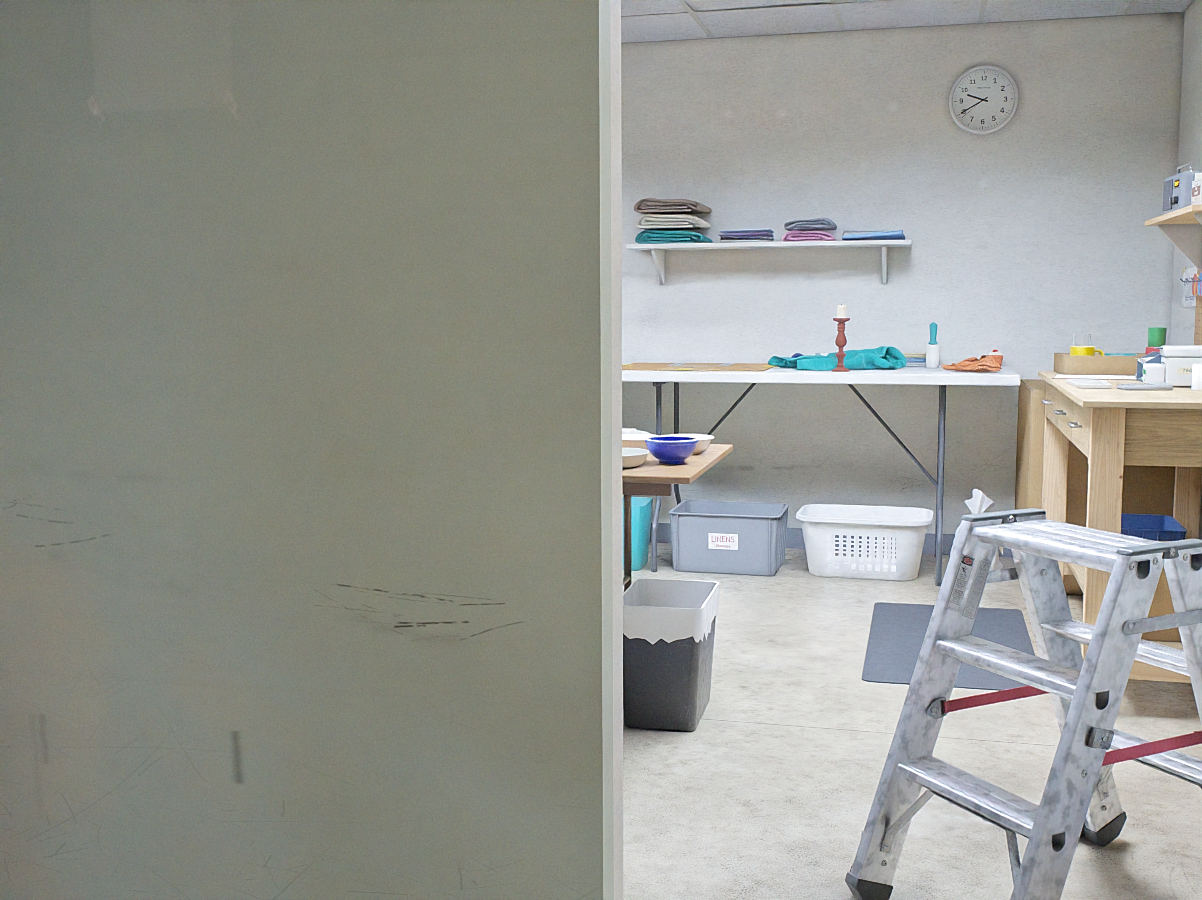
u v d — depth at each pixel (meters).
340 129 1.714
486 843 1.779
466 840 1.786
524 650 1.733
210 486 1.823
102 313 1.835
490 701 1.754
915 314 6.020
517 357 1.689
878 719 3.725
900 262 6.010
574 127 1.636
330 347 1.753
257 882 1.878
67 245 1.837
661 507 6.428
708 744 3.523
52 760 1.943
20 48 1.820
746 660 4.340
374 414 1.748
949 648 2.539
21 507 1.906
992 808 2.334
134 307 1.821
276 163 1.742
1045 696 3.931
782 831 2.945
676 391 6.156
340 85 1.707
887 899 2.584
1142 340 5.788
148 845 1.917
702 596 3.904
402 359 1.729
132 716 1.899
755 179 6.132
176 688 1.875
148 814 1.911
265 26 1.724
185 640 1.862
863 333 6.088
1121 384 4.116
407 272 1.714
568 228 1.652
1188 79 5.471
